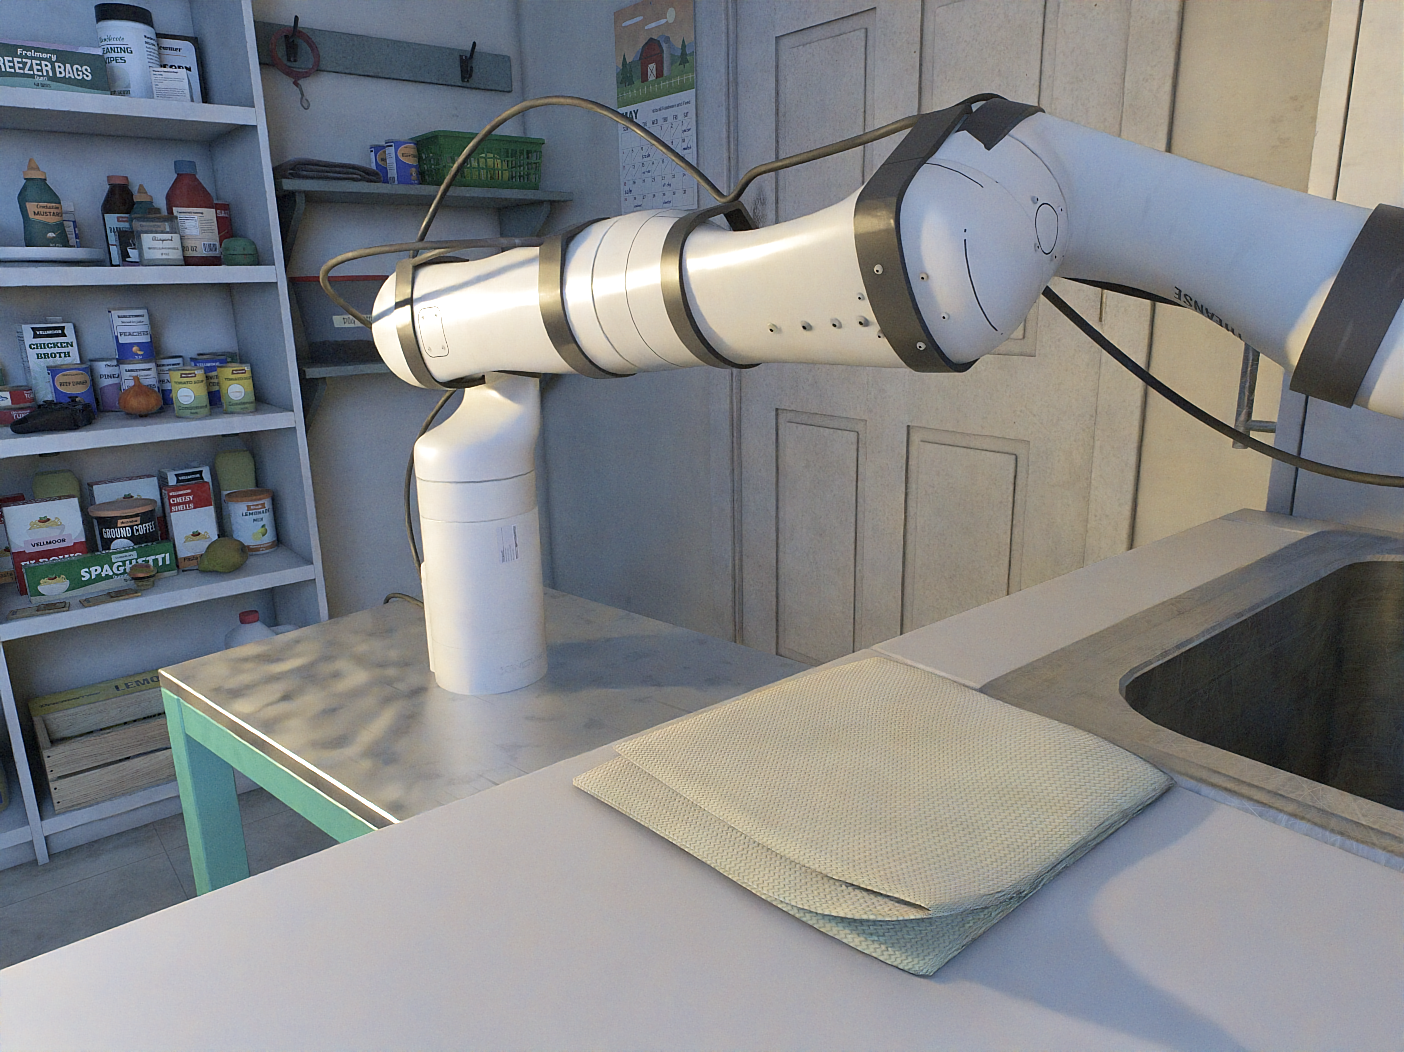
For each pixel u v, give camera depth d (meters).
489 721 0.710
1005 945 0.274
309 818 0.672
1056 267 0.423
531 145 2.421
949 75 1.617
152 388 1.993
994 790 0.342
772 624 2.226
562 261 0.548
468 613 0.739
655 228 0.505
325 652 0.850
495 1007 0.254
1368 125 0.664
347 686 0.777
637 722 0.704
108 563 1.970
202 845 0.838
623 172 2.338
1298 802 0.337
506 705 0.736
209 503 2.130
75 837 1.948
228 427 1.960
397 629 0.904
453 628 0.745
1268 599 0.550
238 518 2.182
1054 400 1.568
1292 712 0.591
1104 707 0.416
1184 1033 0.241
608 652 0.837
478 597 0.736
